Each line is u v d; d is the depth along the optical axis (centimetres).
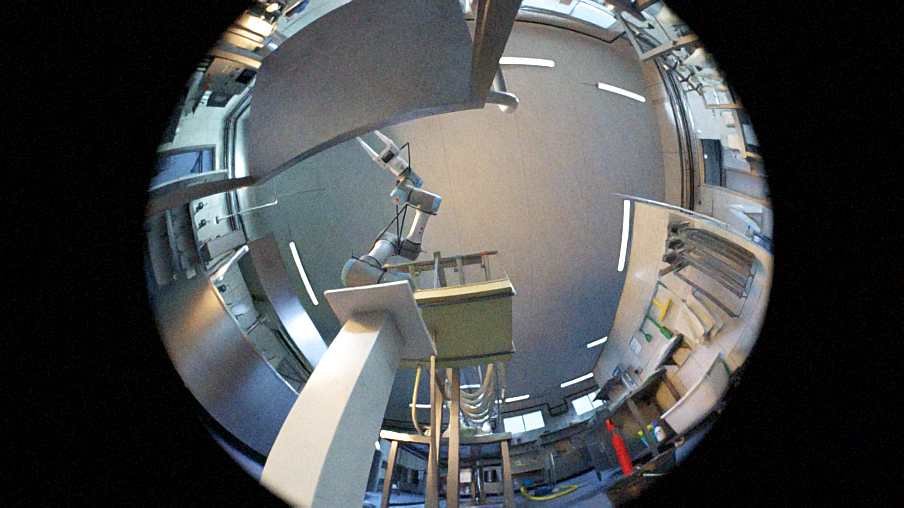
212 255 65.4
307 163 263.0
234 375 35.9
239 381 37.0
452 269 321.2
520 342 376.5
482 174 274.8
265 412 41.7
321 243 309.3
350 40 18.9
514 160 267.3
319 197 283.0
